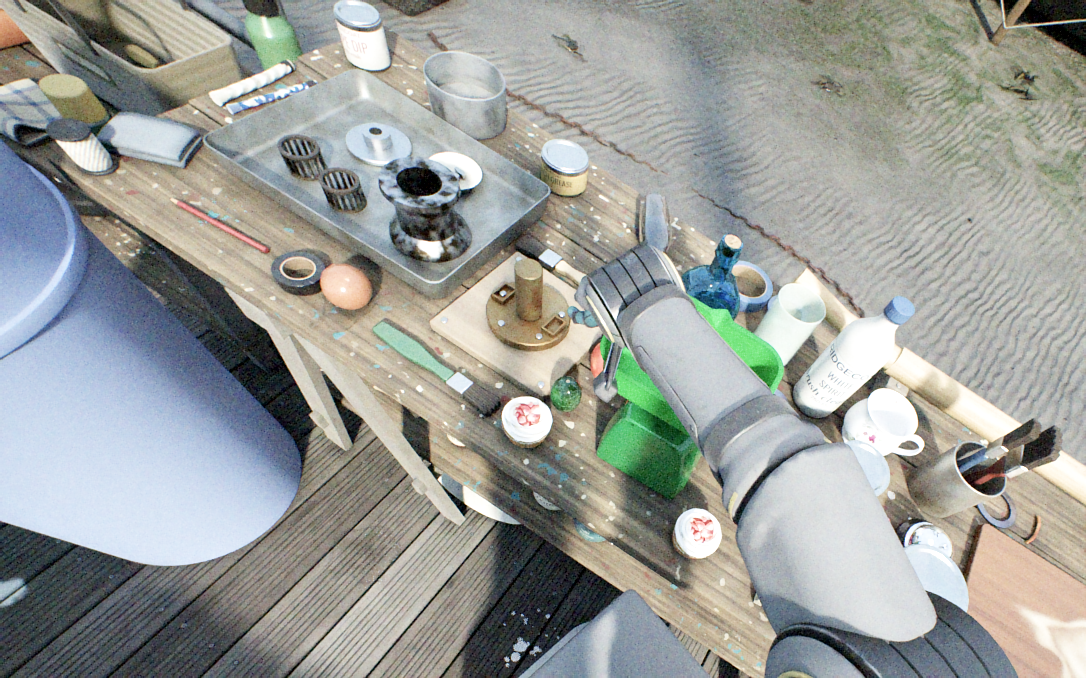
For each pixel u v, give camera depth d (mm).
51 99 795
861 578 198
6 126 914
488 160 826
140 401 792
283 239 691
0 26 991
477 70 878
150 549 1039
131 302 763
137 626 1092
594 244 846
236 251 664
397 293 703
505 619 1297
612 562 1162
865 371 689
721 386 261
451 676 1211
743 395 253
